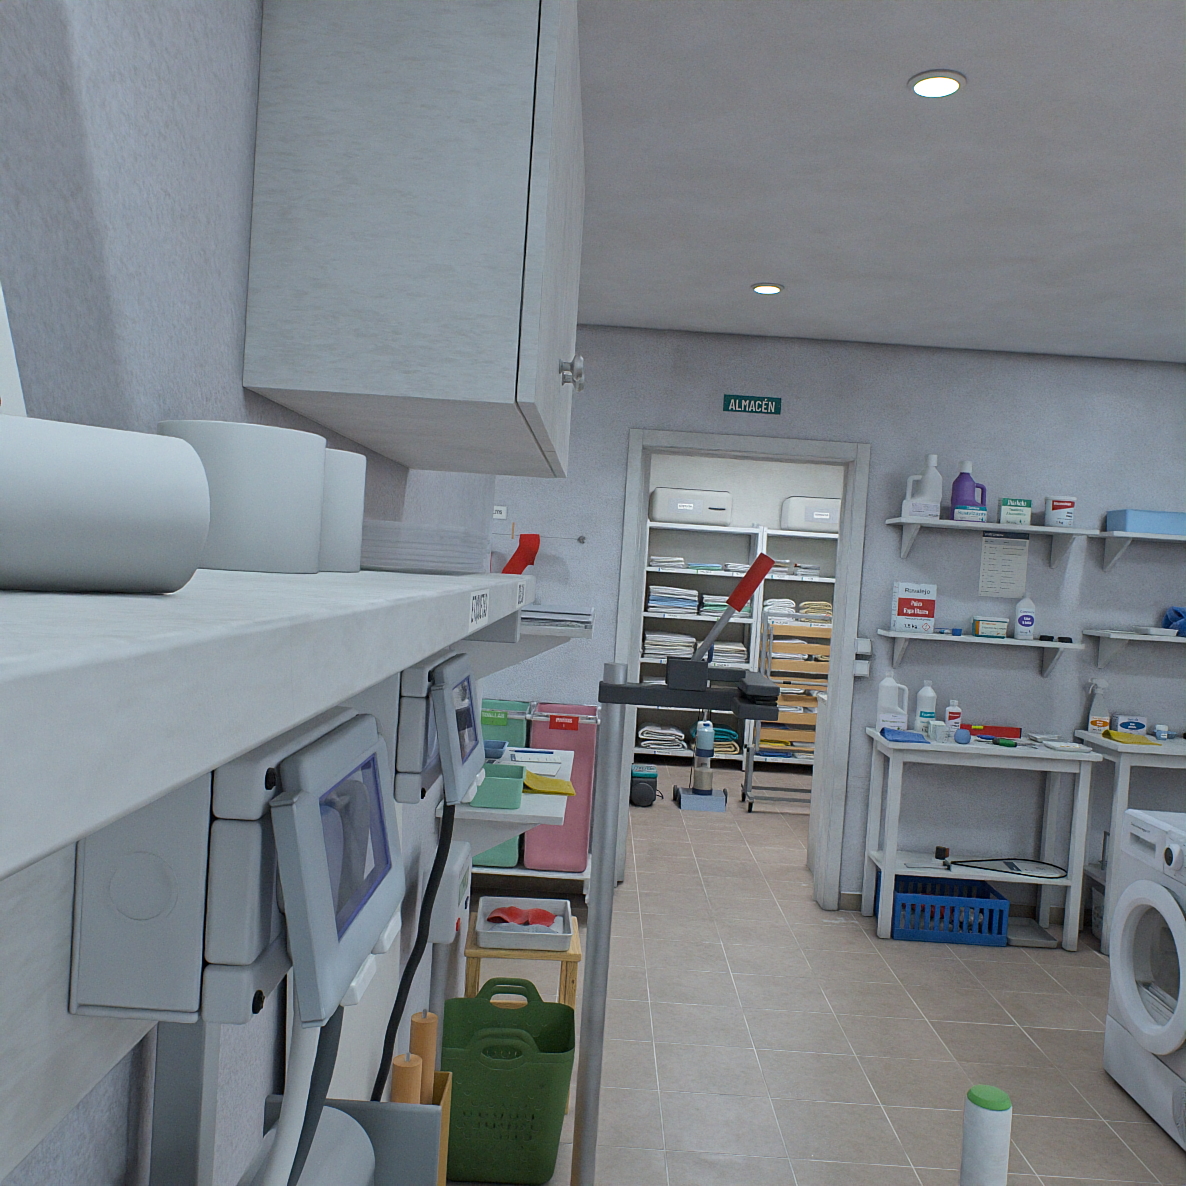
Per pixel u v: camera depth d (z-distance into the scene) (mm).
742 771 8360
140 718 133
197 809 332
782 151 2775
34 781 109
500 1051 2880
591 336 4941
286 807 332
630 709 5200
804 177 2945
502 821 2545
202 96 900
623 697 1680
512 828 2626
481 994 2889
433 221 1035
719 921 4740
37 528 202
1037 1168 2876
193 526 224
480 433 1308
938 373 4936
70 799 117
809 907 5025
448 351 1039
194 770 153
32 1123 317
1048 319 4301
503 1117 2609
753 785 7257
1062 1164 2904
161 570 224
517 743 4581
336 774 379
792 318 4560
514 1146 2767
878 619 4972
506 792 2580
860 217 3239
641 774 6926
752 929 4661
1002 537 4956
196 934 333
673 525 8308
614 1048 3427
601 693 1680
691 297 4319
